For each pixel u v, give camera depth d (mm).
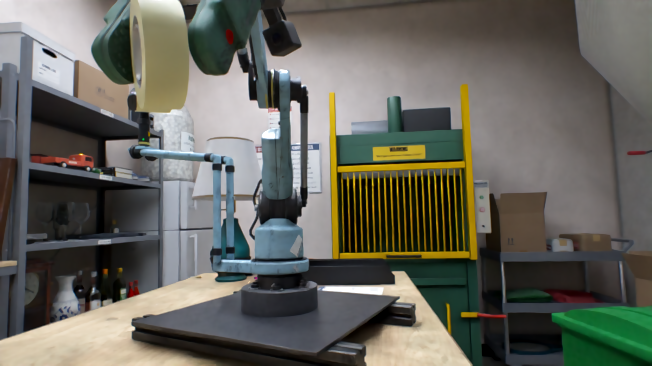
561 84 3052
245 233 3257
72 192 2515
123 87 2428
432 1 3221
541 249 2592
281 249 726
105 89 2270
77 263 2539
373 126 2808
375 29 3260
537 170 3024
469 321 2325
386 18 3256
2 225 1375
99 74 2226
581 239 2570
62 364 606
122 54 203
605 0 1887
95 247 2711
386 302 789
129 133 2700
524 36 3113
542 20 3106
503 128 3078
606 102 3003
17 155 1453
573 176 2991
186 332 616
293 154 3255
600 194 2958
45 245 1716
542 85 3068
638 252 2107
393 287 1214
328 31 3306
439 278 2338
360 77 3244
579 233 2799
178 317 704
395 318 780
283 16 341
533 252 2523
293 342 543
